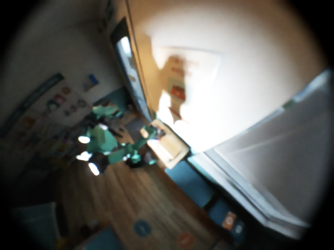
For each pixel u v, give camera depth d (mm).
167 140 844
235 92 208
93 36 646
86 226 543
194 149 799
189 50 229
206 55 199
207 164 838
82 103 1242
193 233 716
